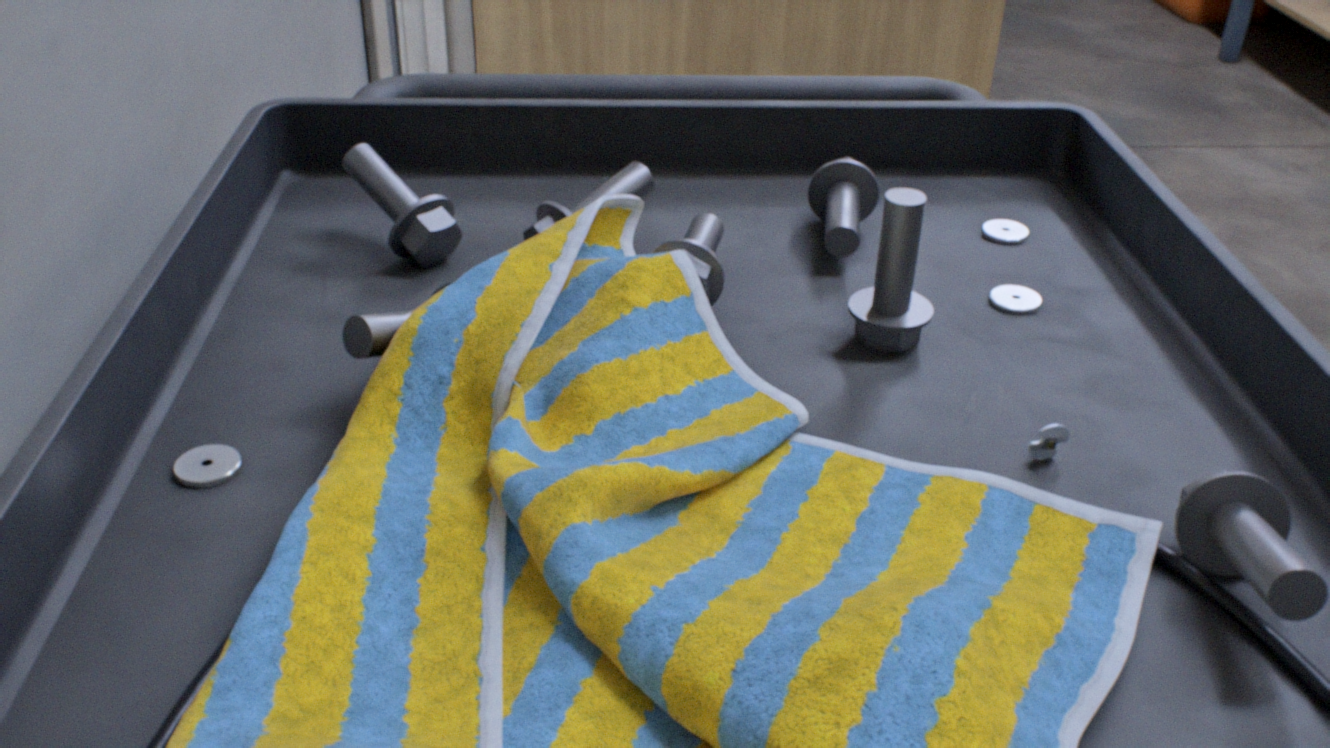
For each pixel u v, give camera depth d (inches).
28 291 19.37
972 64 89.84
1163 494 17.17
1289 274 89.26
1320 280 88.57
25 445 14.83
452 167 25.89
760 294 21.85
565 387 17.76
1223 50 130.93
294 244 23.05
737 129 25.81
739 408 18.04
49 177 20.14
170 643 14.28
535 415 17.89
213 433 17.83
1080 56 131.84
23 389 19.17
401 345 17.42
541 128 25.57
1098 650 13.97
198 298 20.46
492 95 27.52
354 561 14.88
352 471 16.09
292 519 15.12
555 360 18.38
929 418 18.63
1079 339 20.77
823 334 20.70
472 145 25.68
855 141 26.10
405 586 14.84
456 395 17.52
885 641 12.61
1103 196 24.53
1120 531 16.04
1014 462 17.72
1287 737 13.52
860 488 16.76
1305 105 120.17
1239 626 14.97
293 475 17.04
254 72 32.11
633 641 13.40
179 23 26.43
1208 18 142.61
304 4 37.65
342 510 15.36
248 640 13.63
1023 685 13.05
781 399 18.21
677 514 16.36
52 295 20.20
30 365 19.41
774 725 12.16
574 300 19.16
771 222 24.41
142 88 24.25
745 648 12.96
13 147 18.93
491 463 15.95
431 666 13.83
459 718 13.12
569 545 14.28
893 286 19.77
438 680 13.65
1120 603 15.12
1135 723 13.62
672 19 86.49
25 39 19.36
